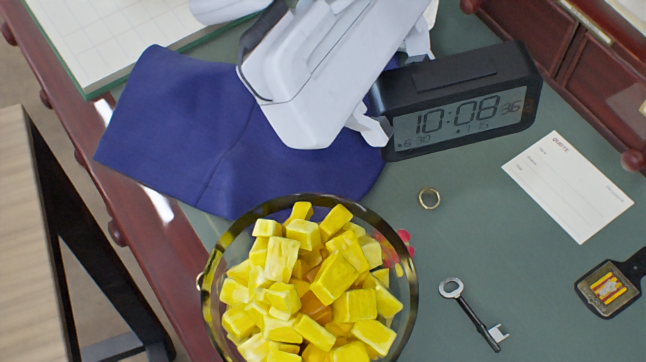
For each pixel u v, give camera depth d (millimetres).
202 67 682
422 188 649
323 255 536
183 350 1342
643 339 572
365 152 663
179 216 636
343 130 659
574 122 688
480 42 744
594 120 670
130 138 676
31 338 545
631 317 582
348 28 458
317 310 499
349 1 443
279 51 417
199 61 693
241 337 510
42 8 751
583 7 622
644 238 620
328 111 444
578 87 673
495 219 632
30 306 559
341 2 442
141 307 1070
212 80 679
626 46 598
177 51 737
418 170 660
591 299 588
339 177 651
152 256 615
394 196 645
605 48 614
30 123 678
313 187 646
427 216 634
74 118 696
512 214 634
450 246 618
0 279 572
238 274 536
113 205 643
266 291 484
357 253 518
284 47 419
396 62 716
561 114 693
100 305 1391
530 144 675
